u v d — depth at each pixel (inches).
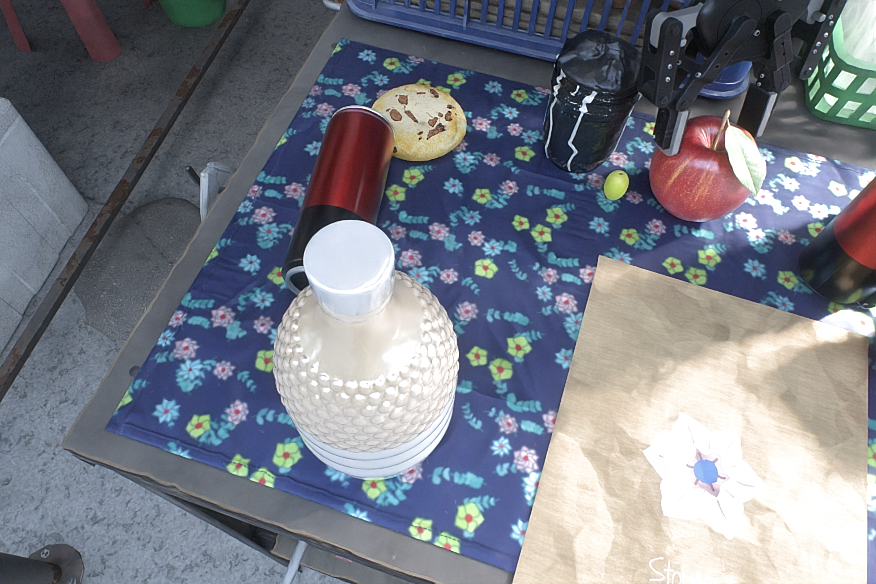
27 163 48.79
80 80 65.67
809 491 15.87
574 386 17.12
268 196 20.20
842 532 15.39
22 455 46.19
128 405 16.62
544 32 22.78
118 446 16.11
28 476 45.45
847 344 17.97
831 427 16.73
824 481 16.01
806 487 15.92
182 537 43.64
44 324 45.39
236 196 20.21
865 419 16.86
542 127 22.00
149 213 55.71
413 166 20.97
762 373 17.46
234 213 19.87
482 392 17.04
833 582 14.82
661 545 15.15
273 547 32.57
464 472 15.96
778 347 17.88
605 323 18.12
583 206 20.30
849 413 16.93
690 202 18.53
